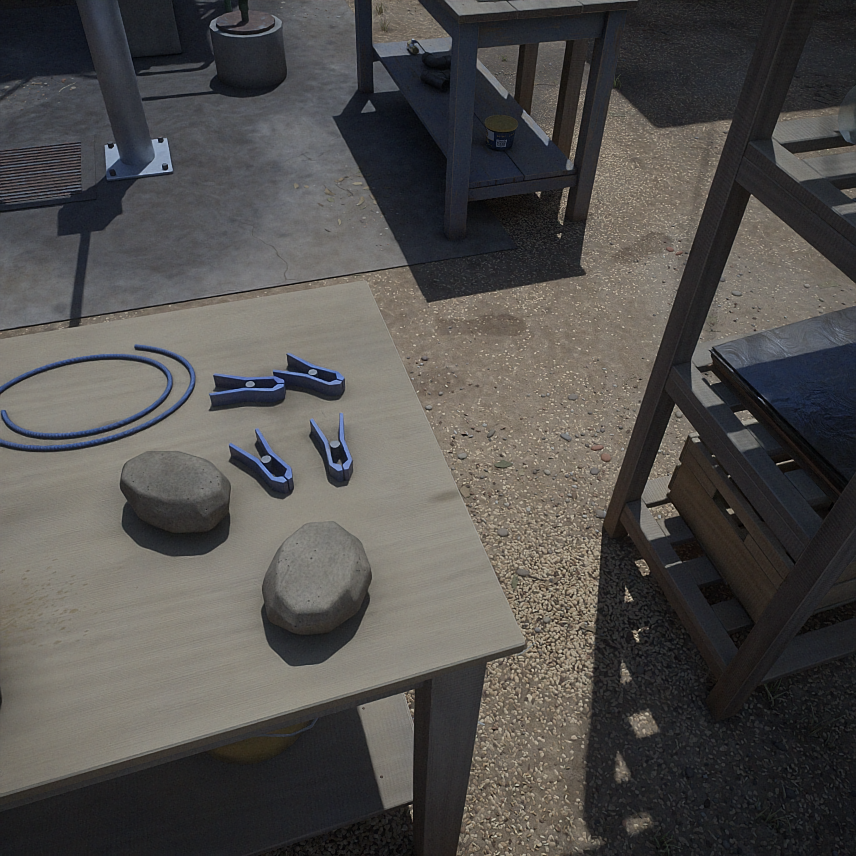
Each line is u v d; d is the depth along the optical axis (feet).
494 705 5.004
